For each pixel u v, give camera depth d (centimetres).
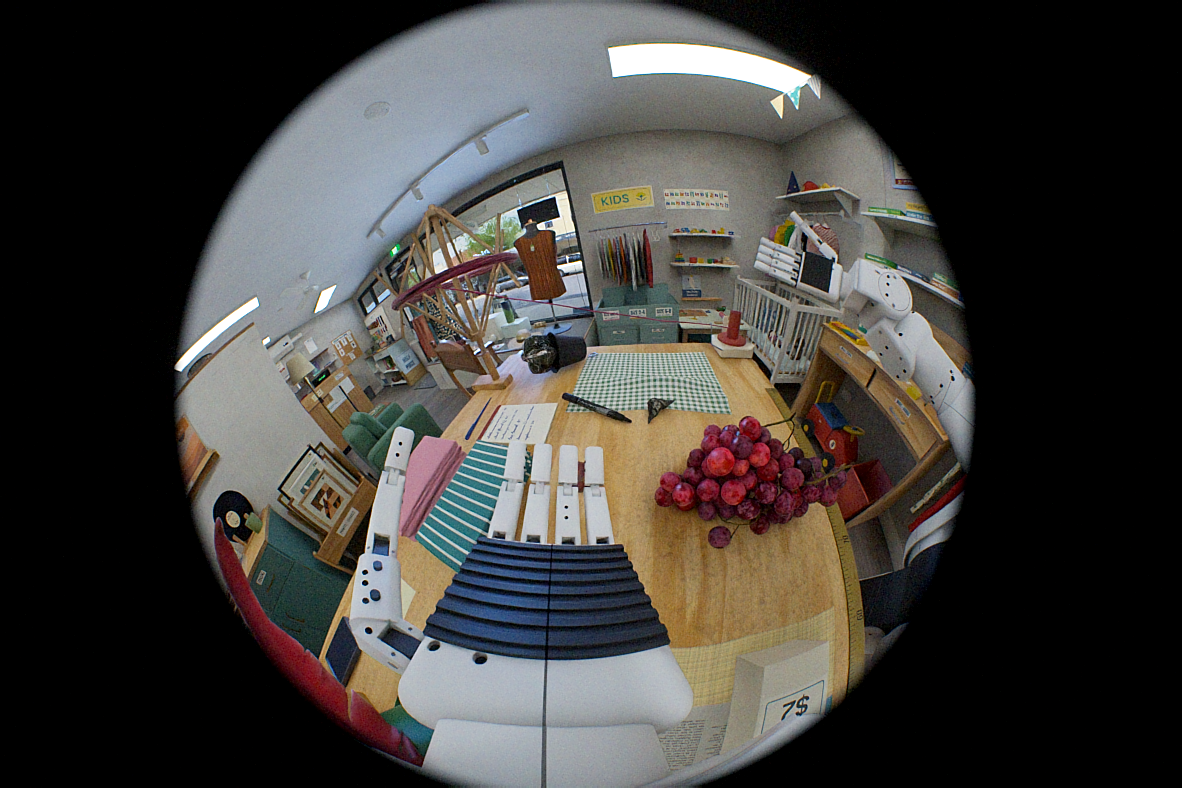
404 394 308.4
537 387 48.3
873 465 40.1
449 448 31.2
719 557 15.0
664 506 20.5
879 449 40.1
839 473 9.2
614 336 187.7
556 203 151.5
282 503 37.3
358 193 57.4
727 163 84.6
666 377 38.2
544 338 47.3
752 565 12.8
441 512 21.4
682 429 30.0
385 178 63.0
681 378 37.3
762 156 63.0
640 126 81.0
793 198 65.2
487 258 27.7
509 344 213.1
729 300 173.1
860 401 60.5
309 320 190.5
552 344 48.9
